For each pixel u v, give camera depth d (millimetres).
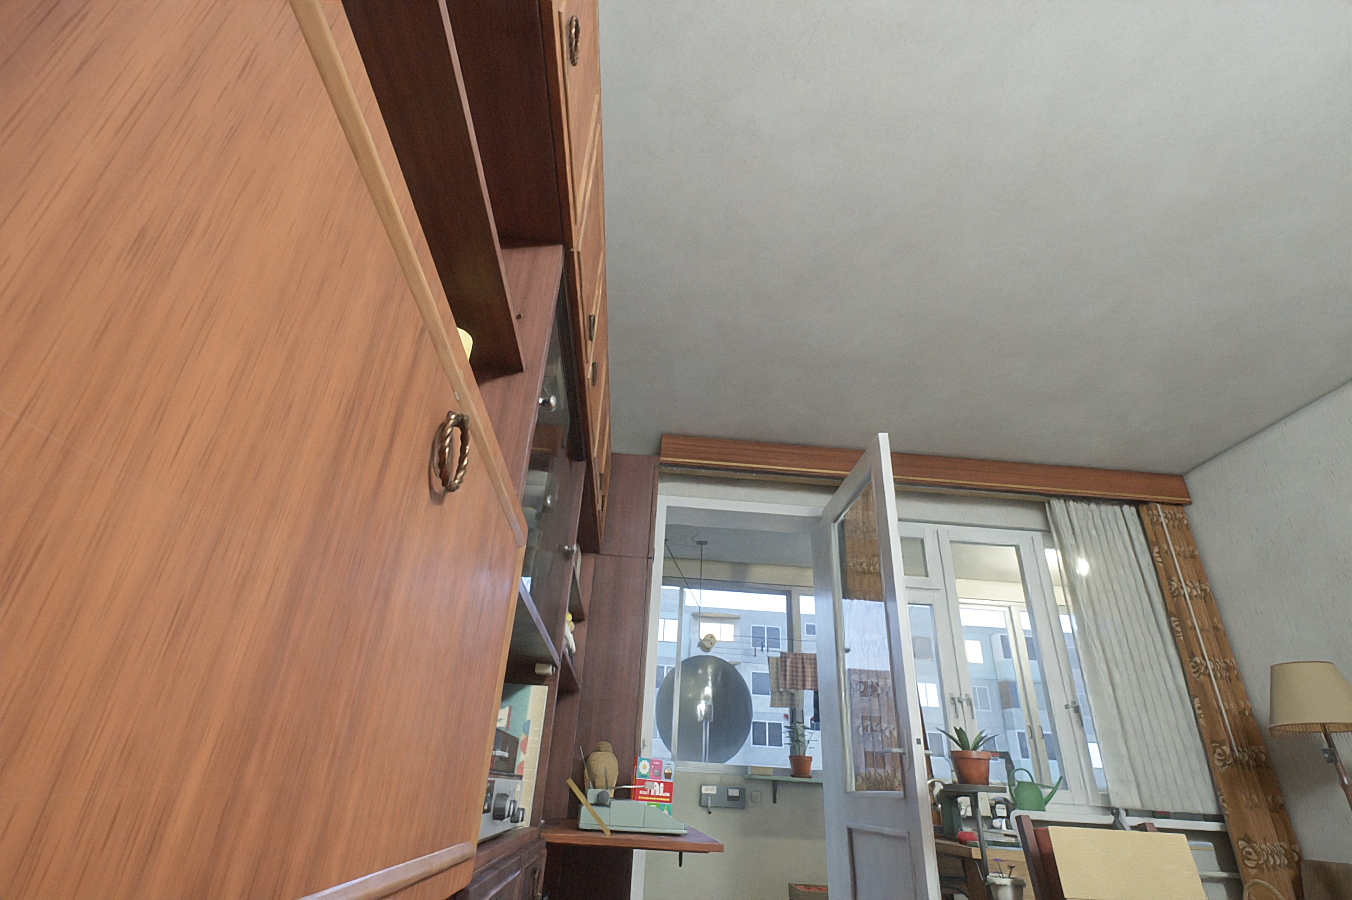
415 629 505
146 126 209
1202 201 2078
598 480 2367
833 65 1759
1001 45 1689
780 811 4705
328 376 339
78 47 183
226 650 272
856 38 1694
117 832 220
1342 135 1856
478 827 765
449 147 709
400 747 493
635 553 2844
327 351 336
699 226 2283
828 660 3439
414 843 545
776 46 1723
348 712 396
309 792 354
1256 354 2733
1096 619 3429
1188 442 3393
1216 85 1750
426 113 674
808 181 2093
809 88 1819
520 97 965
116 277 202
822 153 1999
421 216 798
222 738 274
